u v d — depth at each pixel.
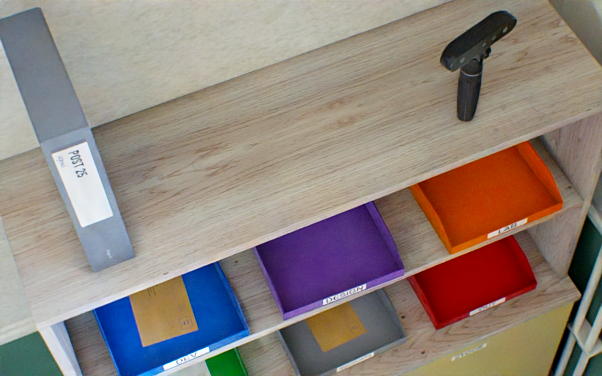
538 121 1.872
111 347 2.019
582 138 2.068
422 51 1.978
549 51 1.964
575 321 2.647
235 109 1.918
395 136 1.867
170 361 1.970
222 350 2.021
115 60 1.805
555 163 2.221
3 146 1.856
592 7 2.108
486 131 1.865
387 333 2.374
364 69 1.959
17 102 1.787
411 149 1.850
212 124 1.901
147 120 1.913
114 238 1.682
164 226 1.781
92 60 1.783
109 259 1.722
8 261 2.121
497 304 2.404
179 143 1.880
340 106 1.911
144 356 2.005
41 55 1.529
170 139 1.886
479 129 1.868
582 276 2.628
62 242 1.772
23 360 2.437
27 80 1.503
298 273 2.093
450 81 1.933
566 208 2.158
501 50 1.970
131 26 1.758
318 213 1.782
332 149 1.857
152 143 1.883
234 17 1.842
